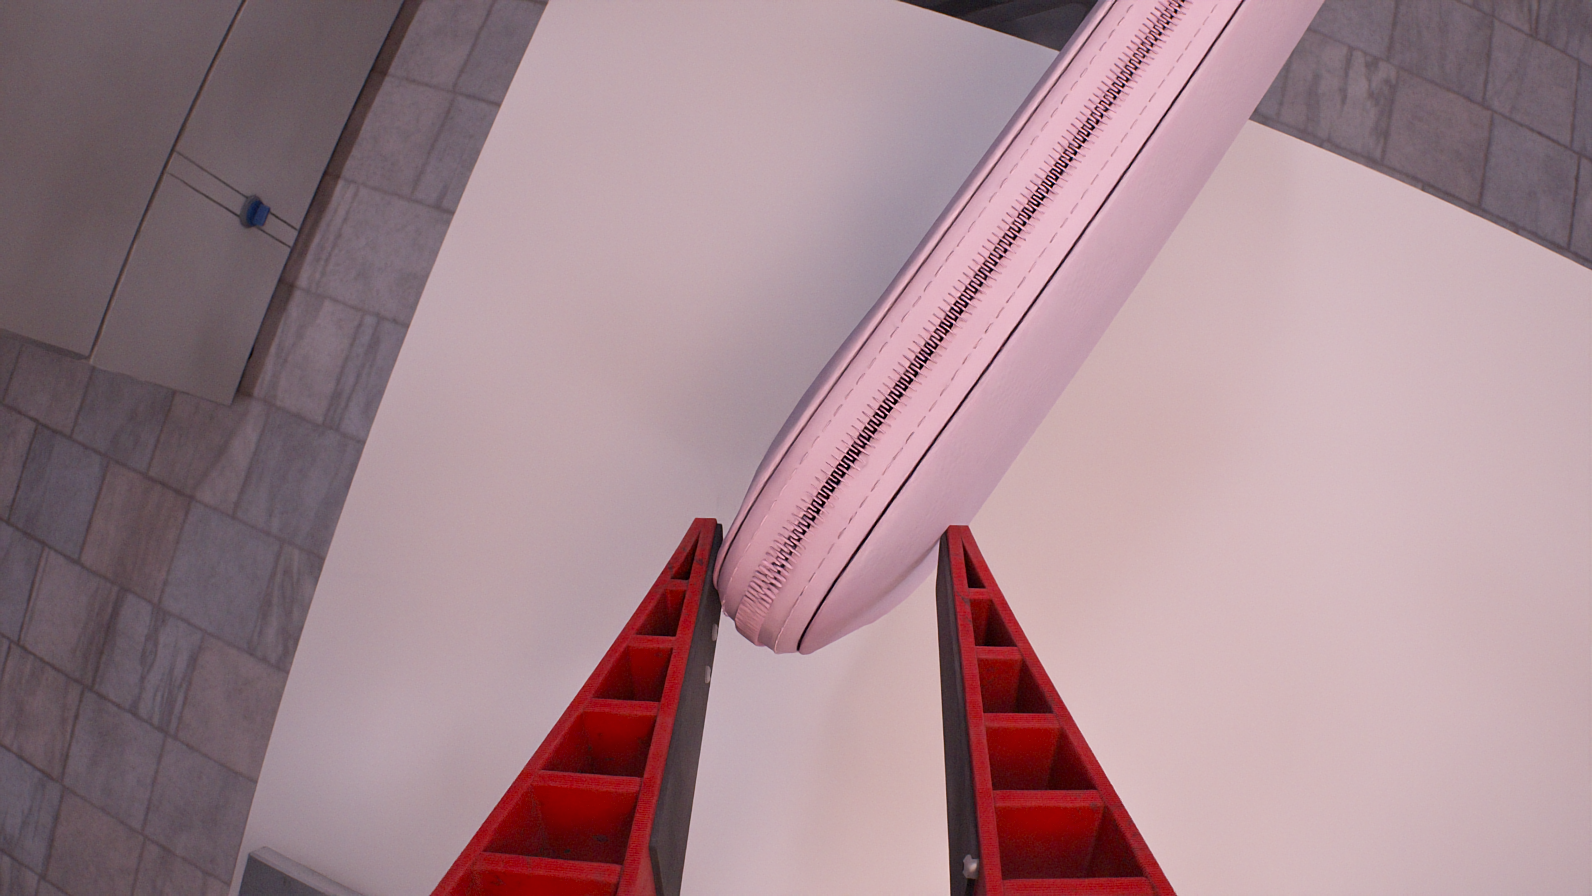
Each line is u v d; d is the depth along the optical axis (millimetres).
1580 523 460
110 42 856
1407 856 445
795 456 165
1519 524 462
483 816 469
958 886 145
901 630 471
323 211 1351
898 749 465
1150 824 455
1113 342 482
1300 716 457
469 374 495
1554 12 1308
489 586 482
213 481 1314
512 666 477
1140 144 164
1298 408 474
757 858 462
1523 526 461
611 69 510
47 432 1337
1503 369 471
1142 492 473
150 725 1279
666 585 184
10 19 727
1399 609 460
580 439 488
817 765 466
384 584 485
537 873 129
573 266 498
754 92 505
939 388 162
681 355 491
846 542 164
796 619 173
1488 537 462
